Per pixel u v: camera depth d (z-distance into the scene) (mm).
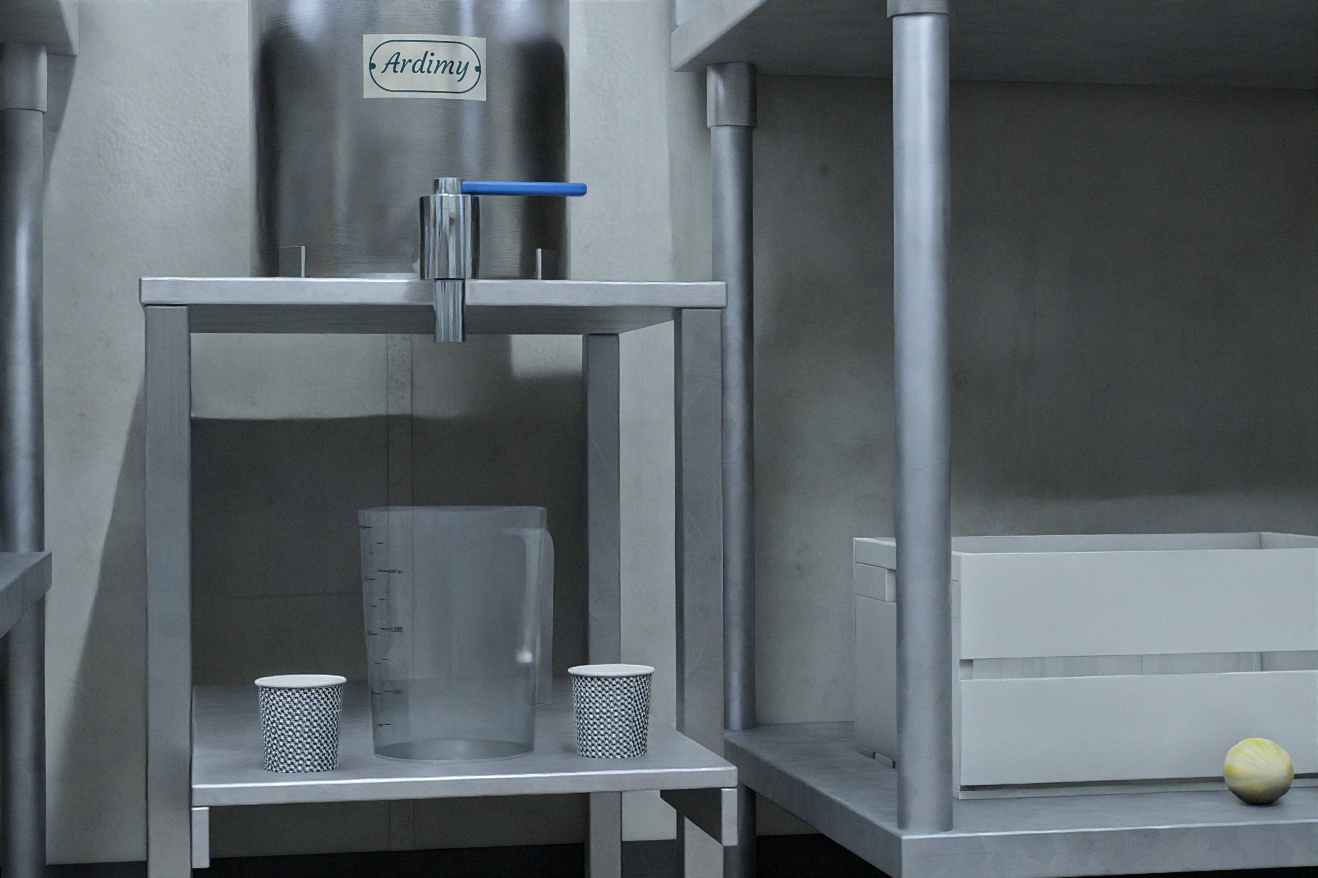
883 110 2370
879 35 2090
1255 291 2452
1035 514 2403
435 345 2279
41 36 2073
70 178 2209
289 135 1870
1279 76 2342
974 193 2390
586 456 2217
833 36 2094
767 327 2346
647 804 2321
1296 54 2207
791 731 2222
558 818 2303
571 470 2306
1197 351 2439
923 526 1649
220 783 1533
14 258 2103
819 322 2357
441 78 1845
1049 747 1804
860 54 2194
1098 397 2417
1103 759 1813
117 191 2218
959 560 1793
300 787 1541
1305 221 2463
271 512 2247
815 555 2356
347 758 1648
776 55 2197
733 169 2237
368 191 1841
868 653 2037
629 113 2318
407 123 1840
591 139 2310
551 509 2302
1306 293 2464
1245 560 1837
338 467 2260
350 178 1844
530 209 1891
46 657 2205
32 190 2110
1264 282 2454
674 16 2275
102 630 2215
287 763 1576
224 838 2238
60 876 2203
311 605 2255
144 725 2223
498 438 2291
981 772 1793
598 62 2311
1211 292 2442
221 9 2238
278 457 2248
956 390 2386
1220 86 2407
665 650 2325
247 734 1786
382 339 2268
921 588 1649
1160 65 2268
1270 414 2455
